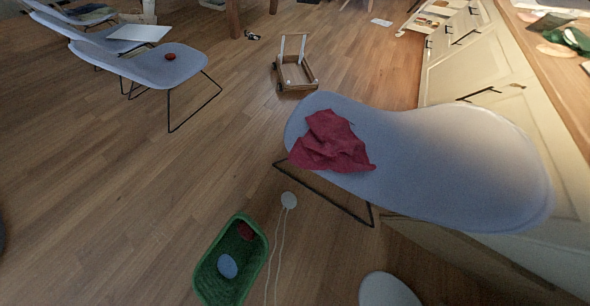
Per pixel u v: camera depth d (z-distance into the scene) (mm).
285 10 2537
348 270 699
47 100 1369
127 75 711
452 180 444
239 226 773
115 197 892
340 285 672
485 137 455
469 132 492
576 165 413
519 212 323
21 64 1707
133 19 1621
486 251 549
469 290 658
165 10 2604
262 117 1225
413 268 701
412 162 566
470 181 415
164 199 883
